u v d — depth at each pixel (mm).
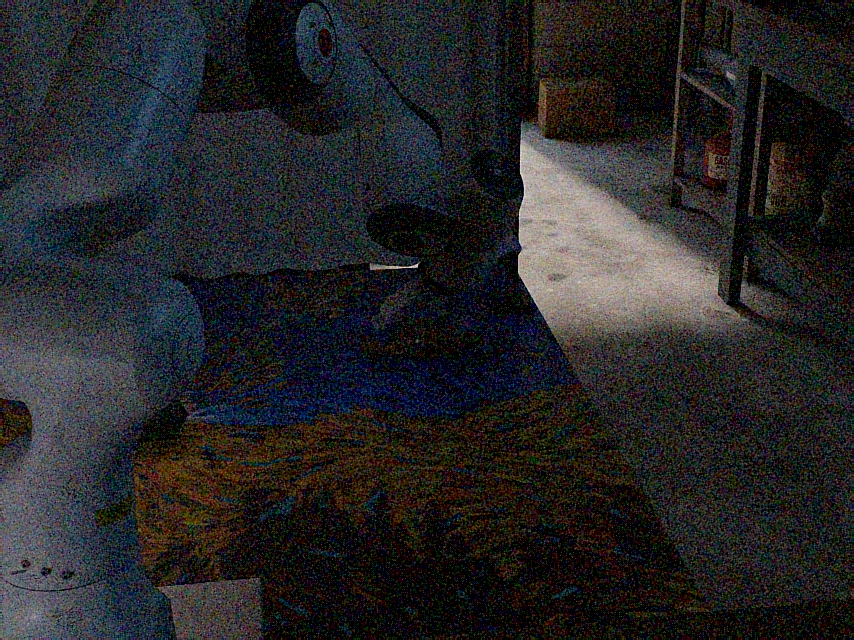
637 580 1235
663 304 3818
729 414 3158
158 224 1967
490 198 1411
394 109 1440
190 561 1274
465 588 1225
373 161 1456
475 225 1444
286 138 1945
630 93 5985
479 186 1409
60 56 1852
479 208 1422
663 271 4072
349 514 1351
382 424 1538
